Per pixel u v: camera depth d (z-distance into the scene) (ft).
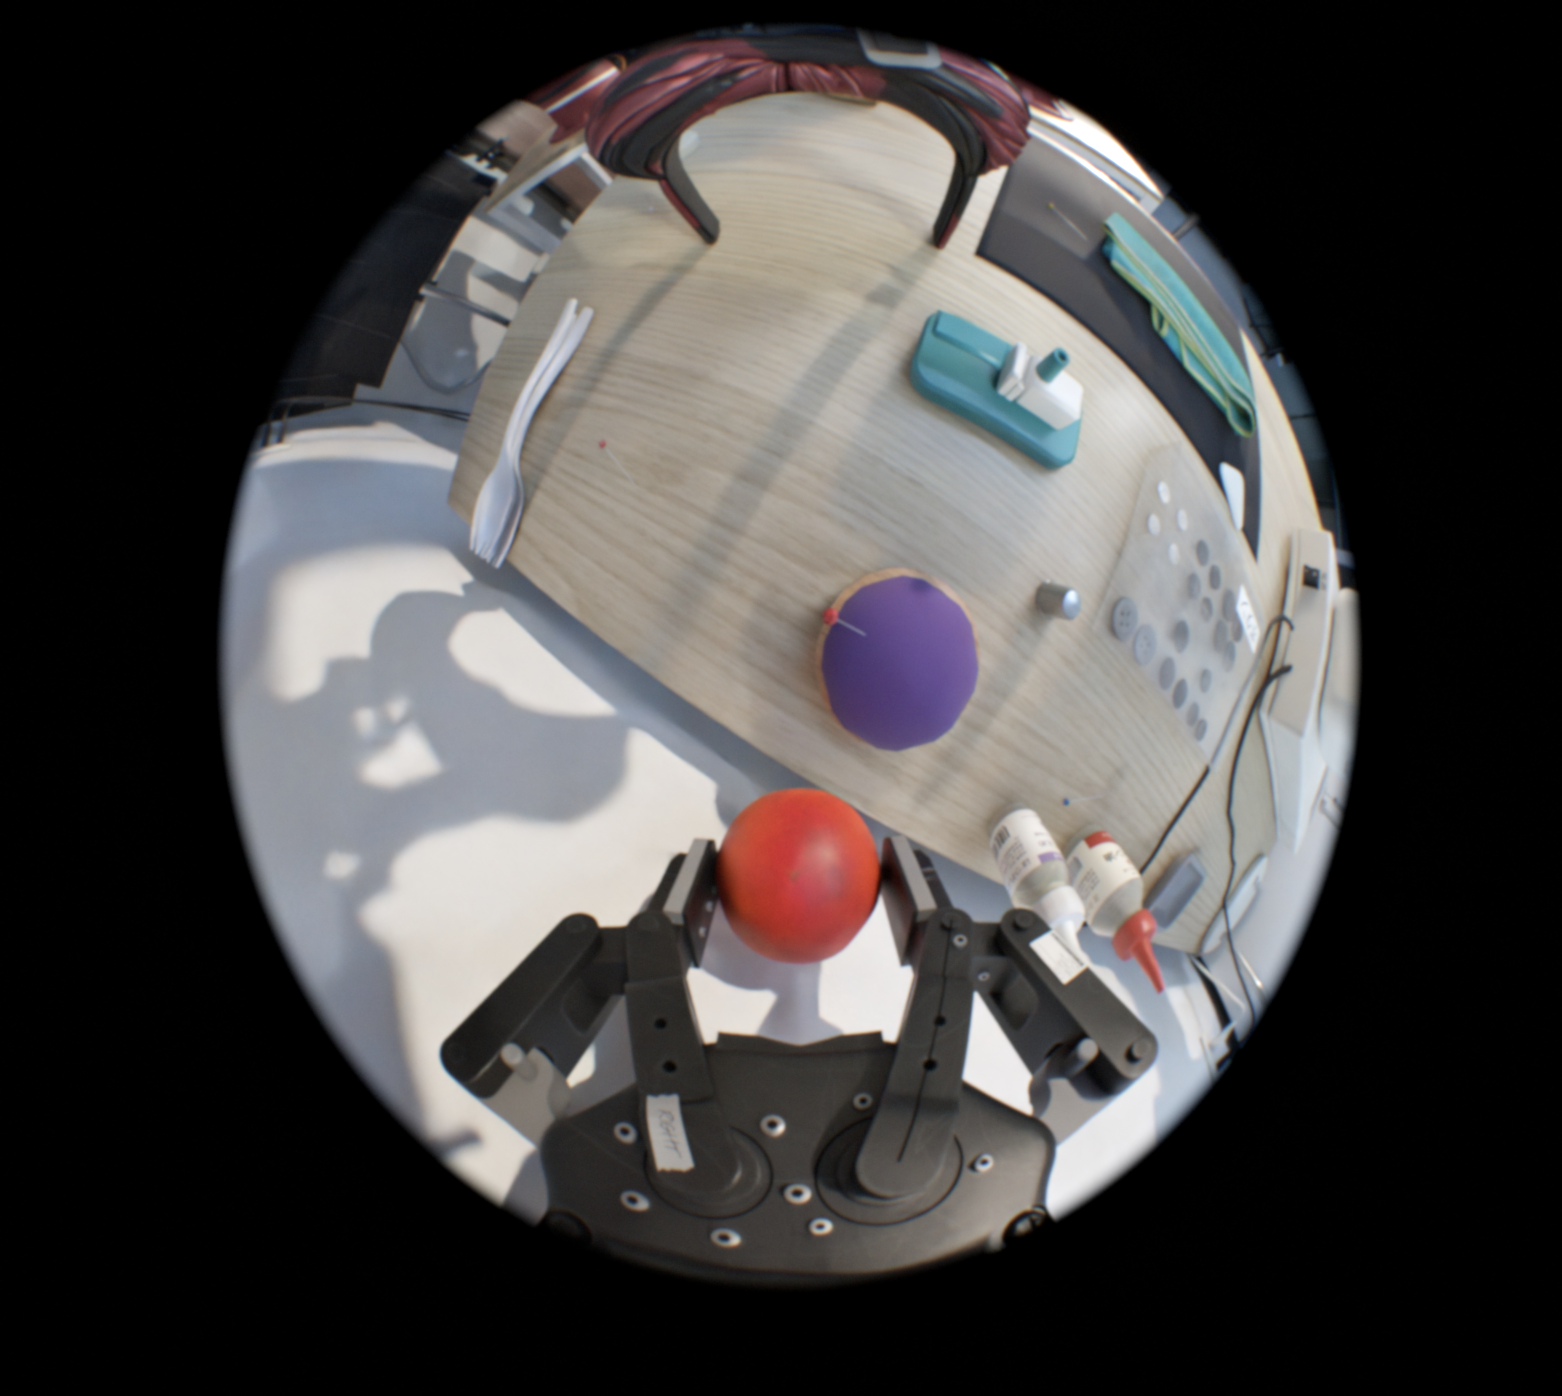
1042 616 0.477
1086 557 0.440
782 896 0.280
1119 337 0.307
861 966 0.439
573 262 0.449
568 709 0.589
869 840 0.349
